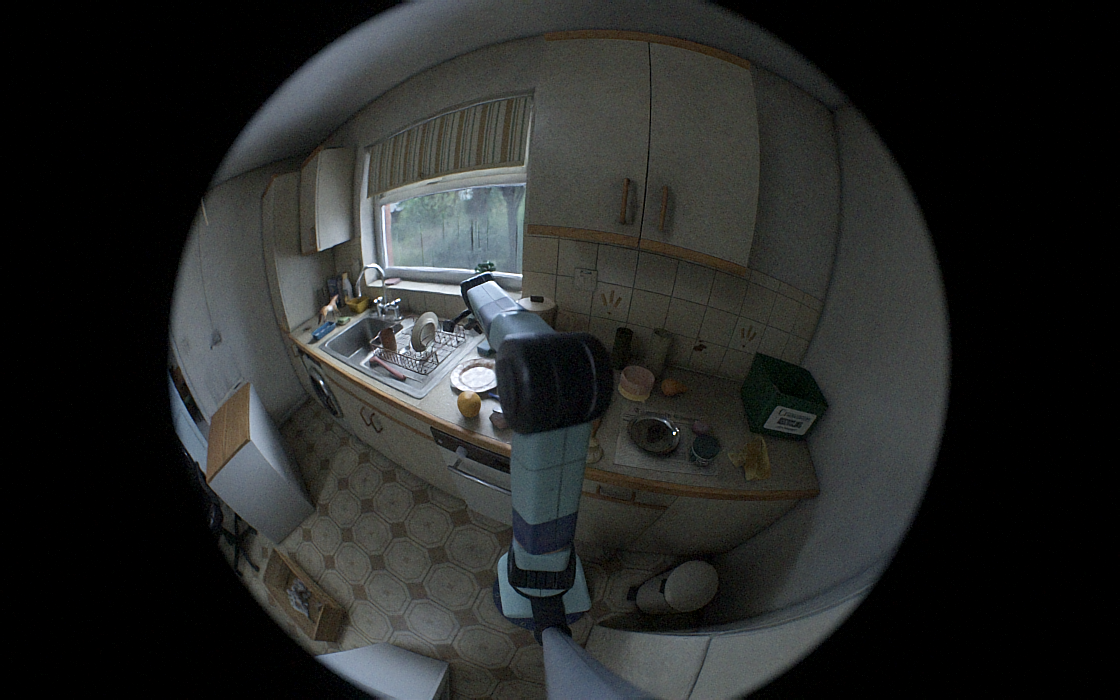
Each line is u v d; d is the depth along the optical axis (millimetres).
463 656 468
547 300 949
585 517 903
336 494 1110
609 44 258
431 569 923
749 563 656
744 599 494
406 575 837
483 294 458
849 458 371
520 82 587
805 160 398
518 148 819
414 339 952
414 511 1219
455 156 883
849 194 312
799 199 524
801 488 508
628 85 353
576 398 239
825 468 492
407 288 1316
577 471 285
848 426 430
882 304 281
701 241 547
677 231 556
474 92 634
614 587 945
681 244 570
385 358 962
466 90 627
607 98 396
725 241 522
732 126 330
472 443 790
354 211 1129
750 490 559
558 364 233
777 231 649
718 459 675
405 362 995
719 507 670
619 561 1088
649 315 1015
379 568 806
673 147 435
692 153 426
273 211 619
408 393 834
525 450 258
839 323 566
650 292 965
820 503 433
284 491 692
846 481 342
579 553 1140
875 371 325
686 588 618
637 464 673
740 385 1000
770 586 410
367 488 1249
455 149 861
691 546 891
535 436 247
